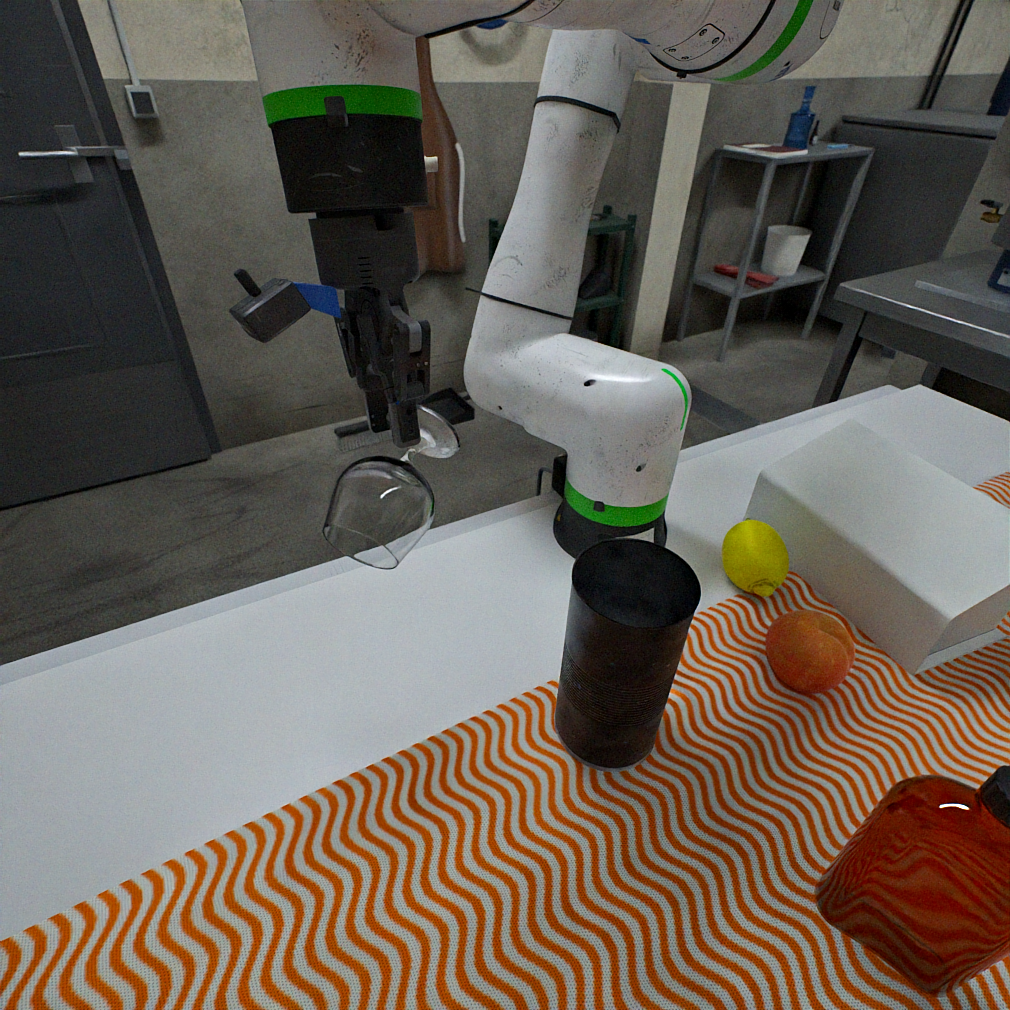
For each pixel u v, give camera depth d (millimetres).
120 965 441
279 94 375
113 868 491
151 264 1958
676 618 526
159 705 607
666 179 2585
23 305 1814
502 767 563
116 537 1990
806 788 556
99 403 2052
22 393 1928
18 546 1945
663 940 460
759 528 731
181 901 472
